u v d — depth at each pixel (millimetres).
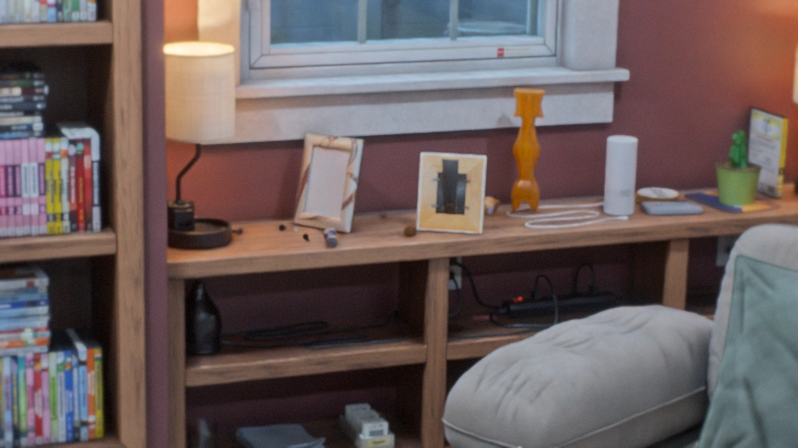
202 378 3815
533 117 4094
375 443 4025
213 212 4008
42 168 3547
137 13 3505
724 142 4423
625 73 4233
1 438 3645
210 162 3979
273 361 3863
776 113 4456
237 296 4074
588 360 3621
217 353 3904
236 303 4077
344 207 3949
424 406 4021
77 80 3753
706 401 3877
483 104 4154
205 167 3977
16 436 3657
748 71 4400
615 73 4224
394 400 4272
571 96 4228
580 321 3794
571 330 3744
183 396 3808
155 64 3560
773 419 3406
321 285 4139
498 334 4061
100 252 3592
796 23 4416
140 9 3525
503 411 3520
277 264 3795
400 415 4201
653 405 3727
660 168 4377
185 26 3889
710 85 4372
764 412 3417
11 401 3638
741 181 4230
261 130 3982
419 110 4102
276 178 4041
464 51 4191
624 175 4132
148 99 3572
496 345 4041
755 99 4425
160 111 3586
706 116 4388
